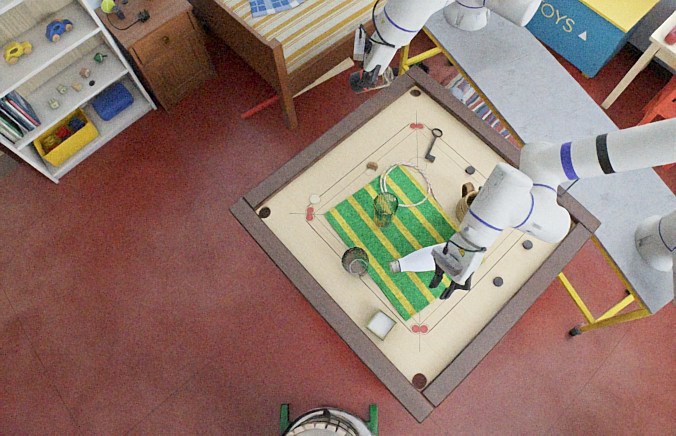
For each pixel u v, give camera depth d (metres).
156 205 2.123
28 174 2.210
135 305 1.928
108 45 2.037
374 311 1.262
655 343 1.817
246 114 2.288
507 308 1.235
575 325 1.862
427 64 2.438
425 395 1.147
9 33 1.722
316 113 2.316
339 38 2.032
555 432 1.690
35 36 1.747
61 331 1.880
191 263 2.005
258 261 2.005
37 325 1.890
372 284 1.293
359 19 2.030
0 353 1.838
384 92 1.535
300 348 1.851
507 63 1.700
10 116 1.765
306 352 1.845
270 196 1.392
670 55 1.817
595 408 1.720
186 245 2.040
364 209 1.382
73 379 1.796
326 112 2.318
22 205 2.137
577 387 1.758
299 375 1.807
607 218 1.434
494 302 1.264
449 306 1.263
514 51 1.725
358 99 2.347
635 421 1.692
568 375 1.779
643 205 1.451
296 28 1.949
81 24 1.763
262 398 1.771
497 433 1.698
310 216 1.380
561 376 1.778
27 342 1.859
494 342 1.198
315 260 1.324
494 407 1.739
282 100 2.045
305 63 1.991
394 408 1.749
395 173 1.429
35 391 1.773
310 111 2.322
